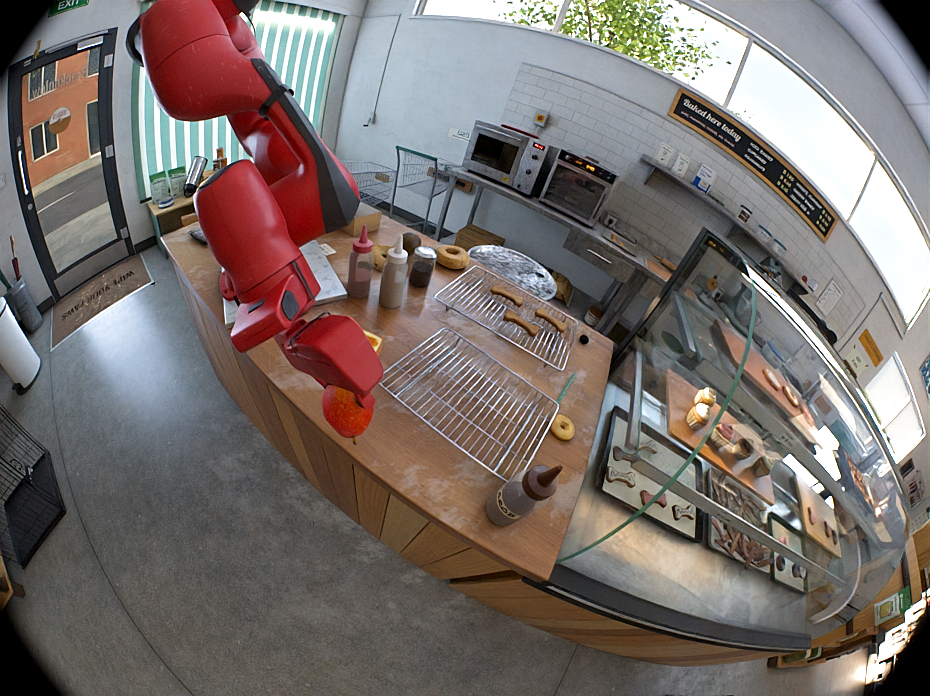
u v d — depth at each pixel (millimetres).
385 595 880
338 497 851
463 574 661
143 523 626
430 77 2213
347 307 658
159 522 676
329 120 2797
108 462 674
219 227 203
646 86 1492
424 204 3070
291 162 401
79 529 371
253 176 215
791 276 1527
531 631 877
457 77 2121
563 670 739
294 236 312
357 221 866
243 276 236
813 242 1277
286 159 389
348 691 535
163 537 645
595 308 2275
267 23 1270
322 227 326
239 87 175
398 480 423
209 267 607
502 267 1430
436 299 729
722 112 1276
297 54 1797
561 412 619
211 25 109
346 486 680
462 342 643
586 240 1850
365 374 286
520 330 741
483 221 2864
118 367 990
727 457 499
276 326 226
